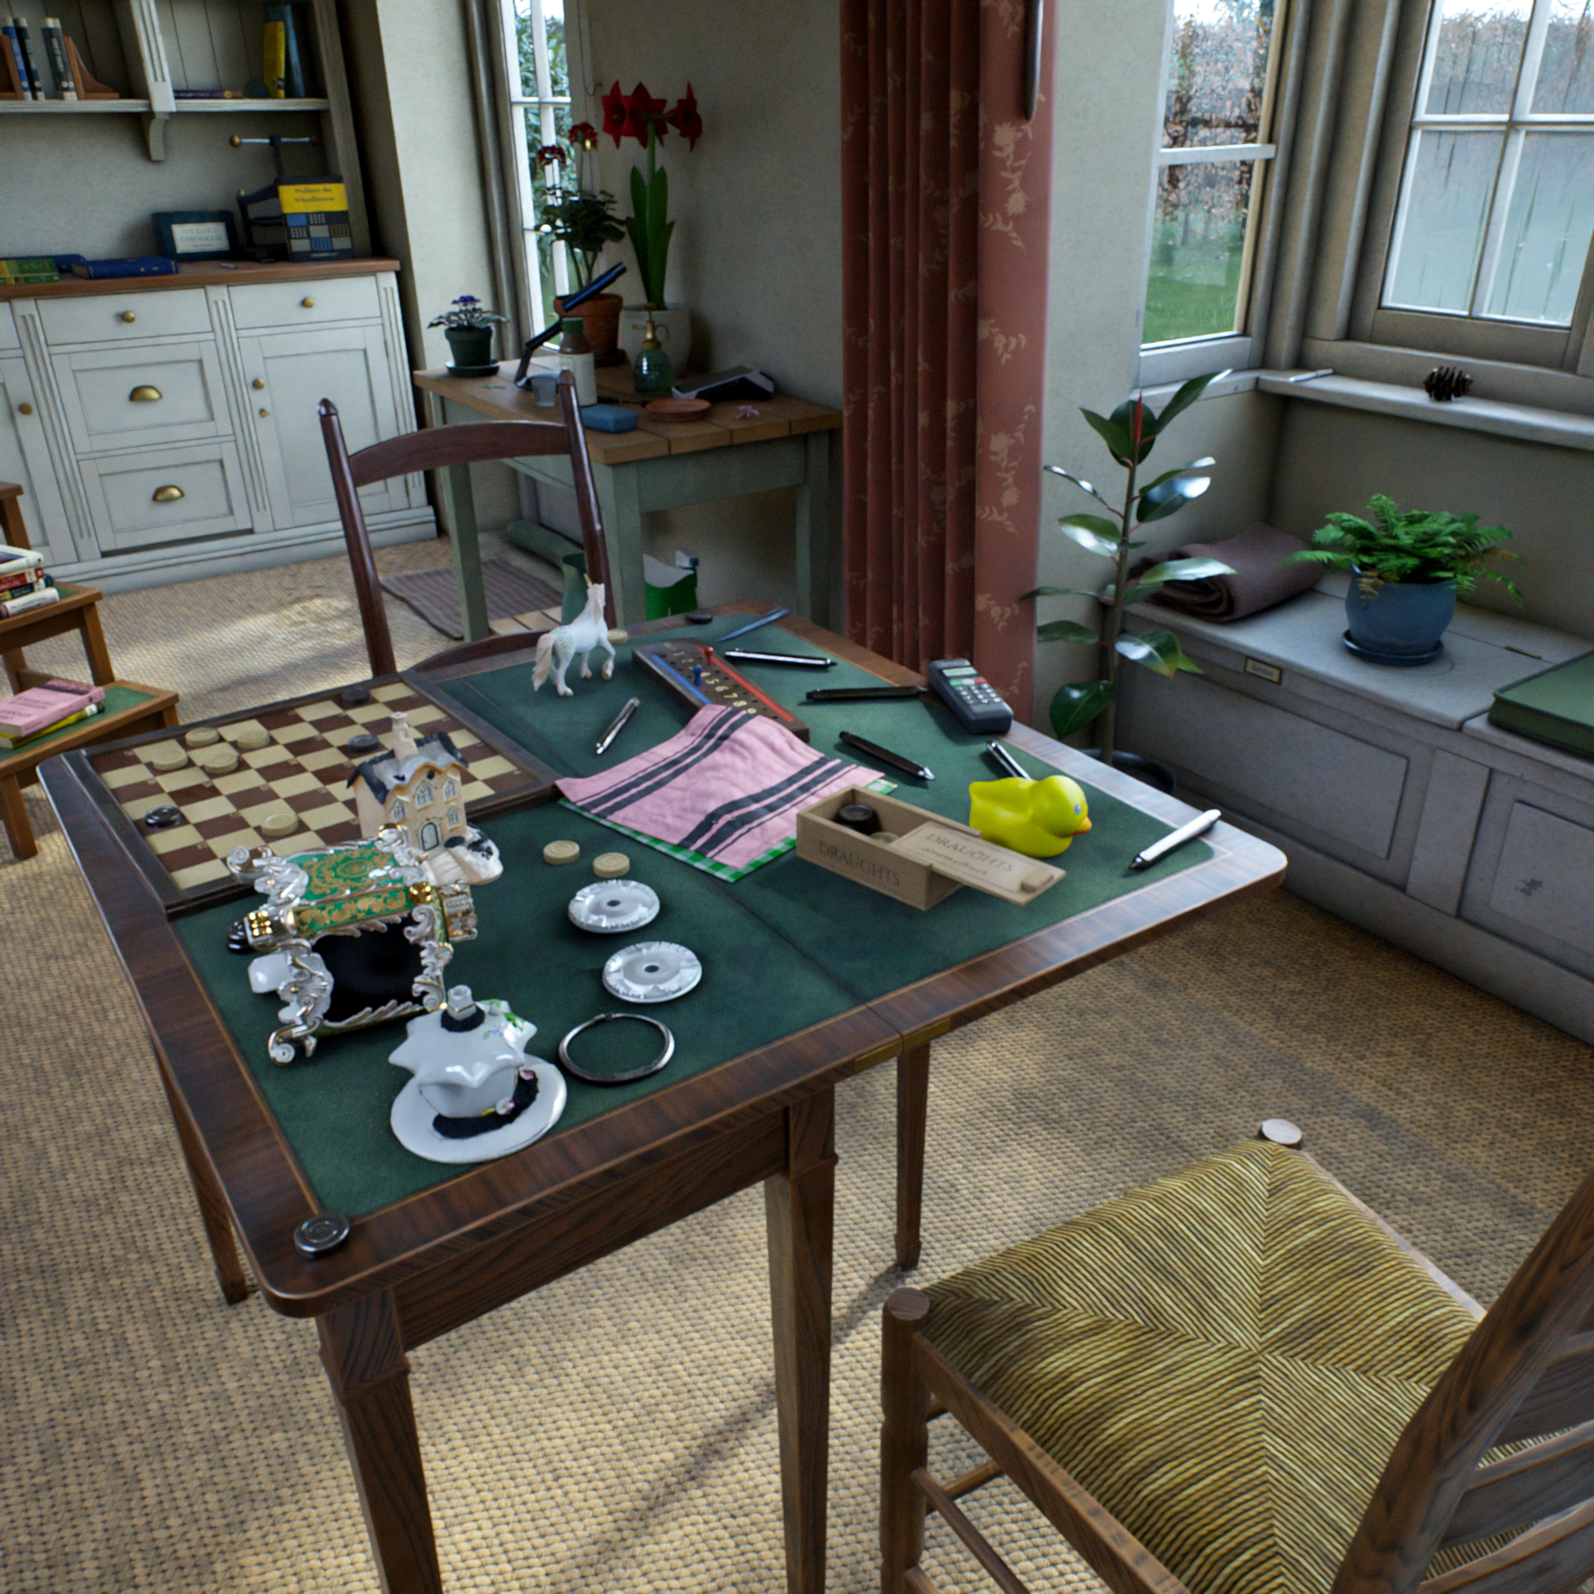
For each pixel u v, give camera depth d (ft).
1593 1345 2.120
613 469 7.782
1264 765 8.194
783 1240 3.437
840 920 3.617
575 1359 5.296
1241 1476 3.152
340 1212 2.698
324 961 3.037
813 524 8.698
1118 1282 3.653
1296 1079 6.723
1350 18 8.219
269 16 13.548
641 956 3.414
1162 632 7.387
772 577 9.776
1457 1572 2.516
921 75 6.479
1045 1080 6.735
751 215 8.825
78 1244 5.873
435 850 3.765
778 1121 3.226
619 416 7.916
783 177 8.442
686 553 9.594
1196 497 9.030
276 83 13.406
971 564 7.446
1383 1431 3.262
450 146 13.699
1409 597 7.387
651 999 3.265
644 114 8.784
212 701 11.103
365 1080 3.056
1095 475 8.435
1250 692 8.170
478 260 14.250
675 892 3.754
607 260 10.549
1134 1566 3.024
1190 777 8.747
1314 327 8.932
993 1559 3.598
